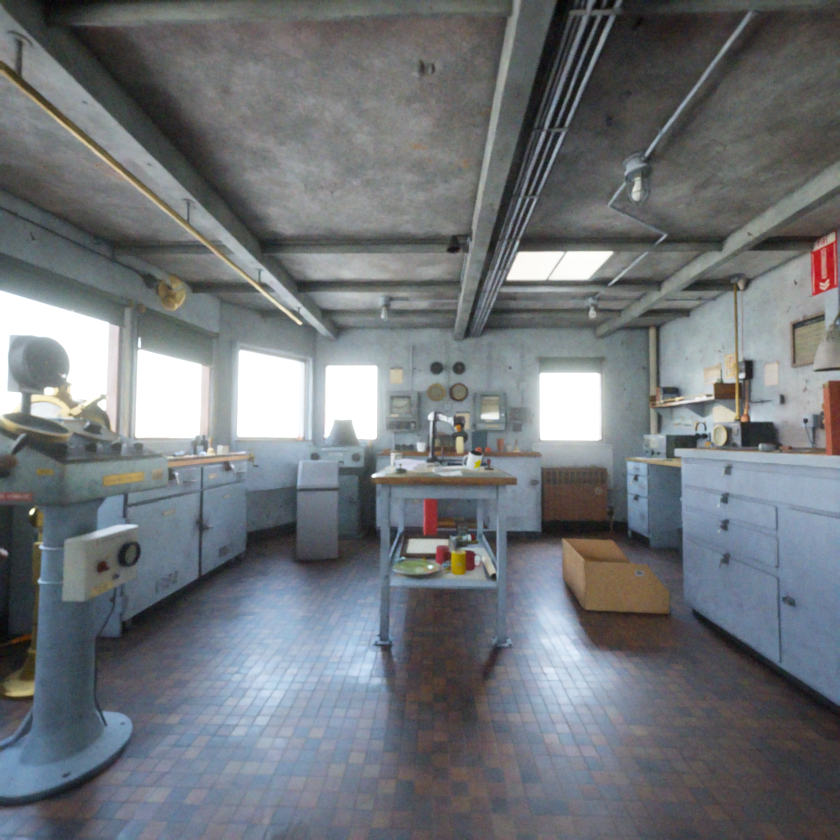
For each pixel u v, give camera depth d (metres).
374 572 3.315
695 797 1.246
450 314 4.340
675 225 2.586
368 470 4.968
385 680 1.839
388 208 2.413
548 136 1.688
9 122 1.768
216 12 1.256
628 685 1.812
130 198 2.327
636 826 1.152
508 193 2.259
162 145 1.817
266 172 2.091
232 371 4.095
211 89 1.594
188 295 3.288
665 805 1.218
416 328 5.015
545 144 1.734
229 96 1.626
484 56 1.450
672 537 4.089
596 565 2.603
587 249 2.797
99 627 2.225
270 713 1.614
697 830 1.141
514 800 1.232
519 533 4.476
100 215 2.507
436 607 2.636
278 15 1.250
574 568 2.841
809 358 2.892
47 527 1.361
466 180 2.147
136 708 1.640
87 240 2.708
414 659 2.015
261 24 1.342
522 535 4.470
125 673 1.881
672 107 1.668
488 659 2.018
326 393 5.037
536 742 1.468
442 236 2.744
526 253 2.993
